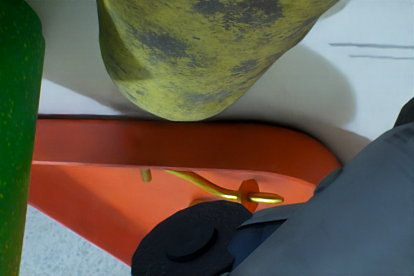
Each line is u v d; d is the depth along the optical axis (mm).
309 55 241
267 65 186
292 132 283
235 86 190
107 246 407
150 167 288
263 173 272
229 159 278
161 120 305
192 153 285
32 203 358
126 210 403
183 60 174
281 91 265
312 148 281
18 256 231
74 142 305
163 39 170
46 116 323
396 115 265
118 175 359
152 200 382
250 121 291
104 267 529
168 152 289
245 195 323
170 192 366
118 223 408
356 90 255
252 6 154
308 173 275
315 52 239
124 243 417
